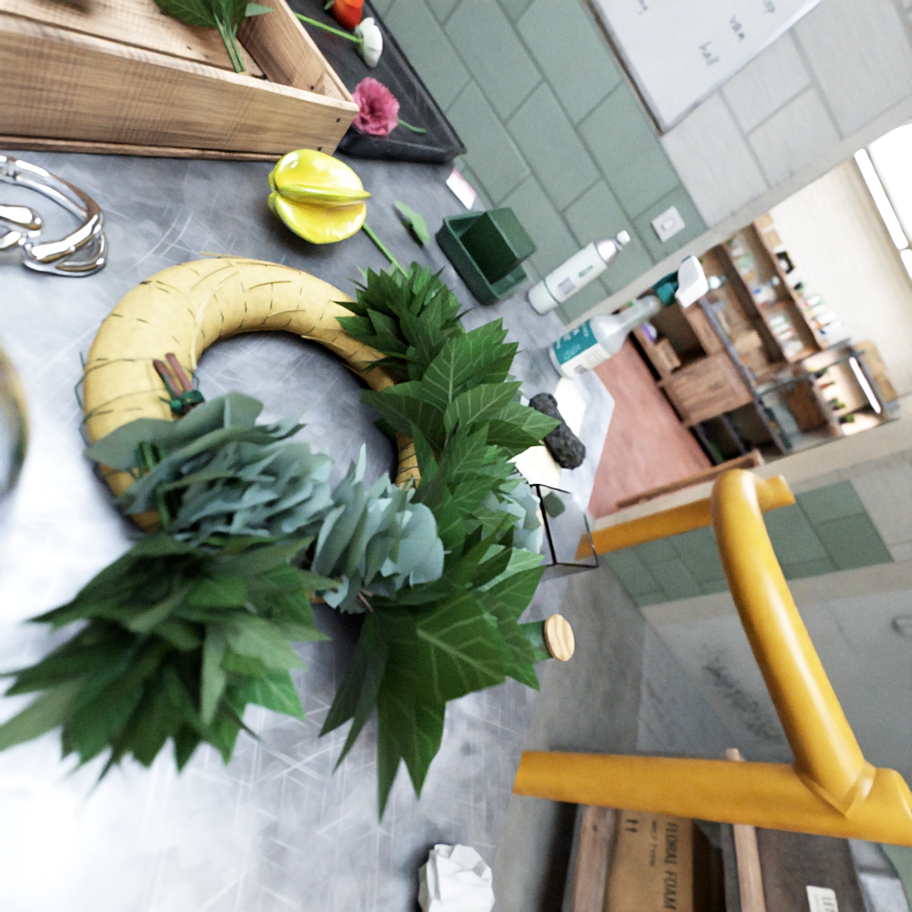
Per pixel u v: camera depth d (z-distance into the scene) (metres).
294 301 0.316
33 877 0.161
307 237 0.379
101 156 0.298
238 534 0.187
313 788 0.236
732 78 1.357
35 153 0.267
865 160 3.948
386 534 0.222
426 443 0.289
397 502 0.226
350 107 0.434
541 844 1.415
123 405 0.206
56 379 0.228
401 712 0.184
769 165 1.422
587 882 1.221
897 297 4.674
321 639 0.195
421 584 0.236
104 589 0.156
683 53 1.361
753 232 4.883
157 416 0.212
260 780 0.221
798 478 1.885
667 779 0.701
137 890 0.177
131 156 0.315
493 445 0.355
